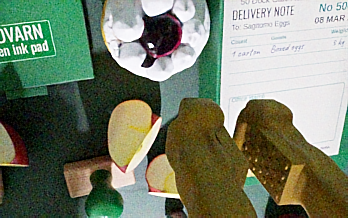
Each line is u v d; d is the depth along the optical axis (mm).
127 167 307
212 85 314
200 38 282
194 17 283
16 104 320
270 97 375
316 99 390
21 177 351
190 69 346
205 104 134
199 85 352
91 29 308
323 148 423
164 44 273
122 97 342
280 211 460
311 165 121
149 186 367
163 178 360
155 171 364
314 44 361
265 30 341
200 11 284
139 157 333
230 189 104
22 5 273
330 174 119
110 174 348
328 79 383
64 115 335
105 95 337
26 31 281
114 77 331
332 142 423
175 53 285
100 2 301
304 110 393
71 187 346
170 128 135
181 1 267
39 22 280
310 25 351
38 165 350
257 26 338
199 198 100
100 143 357
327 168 122
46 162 351
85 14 302
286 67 364
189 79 351
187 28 276
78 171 341
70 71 303
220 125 134
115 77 332
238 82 358
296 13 342
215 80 305
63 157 353
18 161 281
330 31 359
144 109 335
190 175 111
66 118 337
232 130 381
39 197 366
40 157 347
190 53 283
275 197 127
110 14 270
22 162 285
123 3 267
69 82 323
